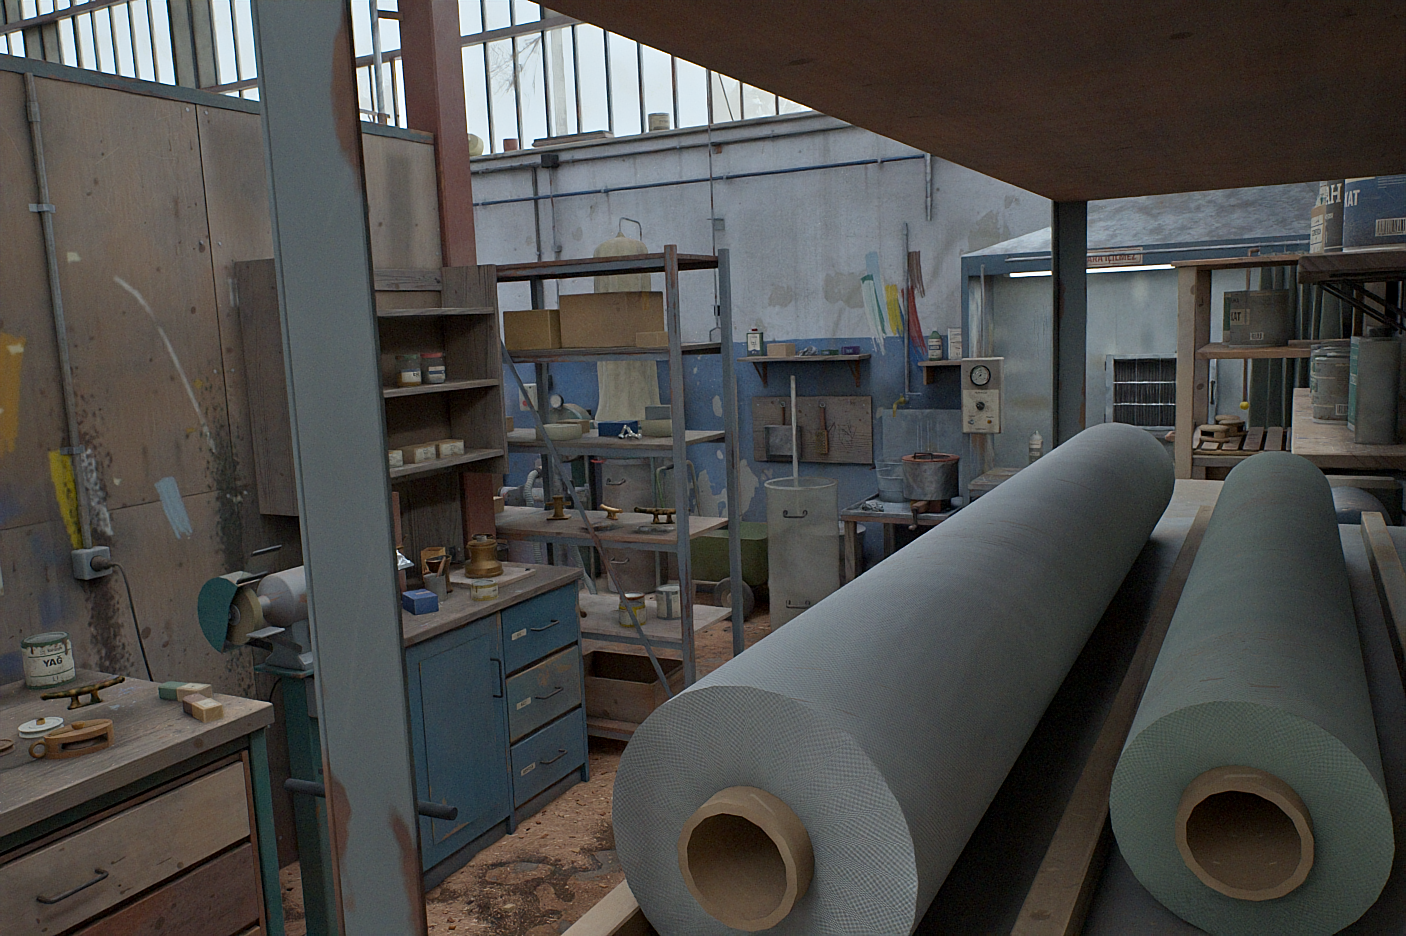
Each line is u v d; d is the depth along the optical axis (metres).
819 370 6.132
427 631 3.165
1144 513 0.944
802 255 6.080
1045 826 0.540
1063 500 0.779
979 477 5.266
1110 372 5.194
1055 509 0.749
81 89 2.771
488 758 3.452
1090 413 5.322
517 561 7.344
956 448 5.785
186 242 3.044
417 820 0.316
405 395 3.813
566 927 3.042
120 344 2.883
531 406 4.094
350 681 0.318
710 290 6.378
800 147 5.995
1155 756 0.443
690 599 3.911
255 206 3.242
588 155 6.631
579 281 6.792
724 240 6.290
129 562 2.923
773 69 0.525
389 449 3.753
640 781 0.424
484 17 7.198
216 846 2.320
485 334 3.880
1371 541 1.023
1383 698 0.690
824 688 0.402
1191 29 0.482
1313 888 0.423
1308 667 0.474
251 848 2.399
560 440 4.118
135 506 2.934
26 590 2.688
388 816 0.319
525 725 3.623
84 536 2.792
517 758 3.590
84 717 2.362
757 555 5.910
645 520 4.287
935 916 0.464
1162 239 4.600
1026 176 1.011
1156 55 0.531
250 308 3.173
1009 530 0.667
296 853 3.452
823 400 6.123
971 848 0.521
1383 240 1.365
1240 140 0.836
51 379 2.726
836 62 0.516
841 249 5.970
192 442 3.080
